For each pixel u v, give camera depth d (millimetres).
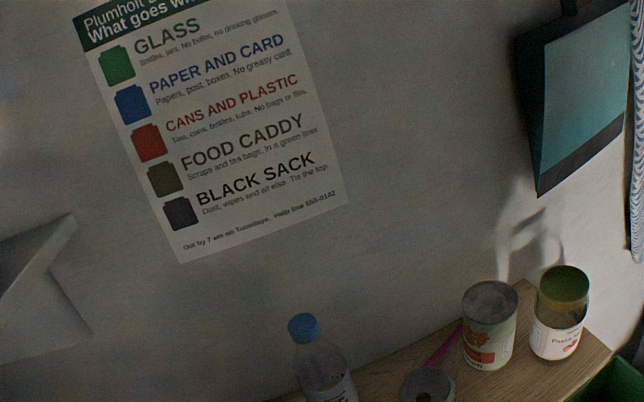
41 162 362
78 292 400
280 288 406
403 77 354
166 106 351
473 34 344
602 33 276
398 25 341
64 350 424
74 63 340
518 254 417
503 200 394
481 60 351
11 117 350
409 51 347
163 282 399
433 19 340
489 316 318
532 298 385
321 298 412
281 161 368
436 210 391
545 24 312
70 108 350
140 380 438
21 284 248
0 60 335
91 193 371
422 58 349
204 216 379
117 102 348
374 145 369
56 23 330
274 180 372
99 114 353
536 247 418
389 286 414
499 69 354
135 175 368
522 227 407
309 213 382
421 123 366
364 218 389
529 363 301
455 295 425
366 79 353
